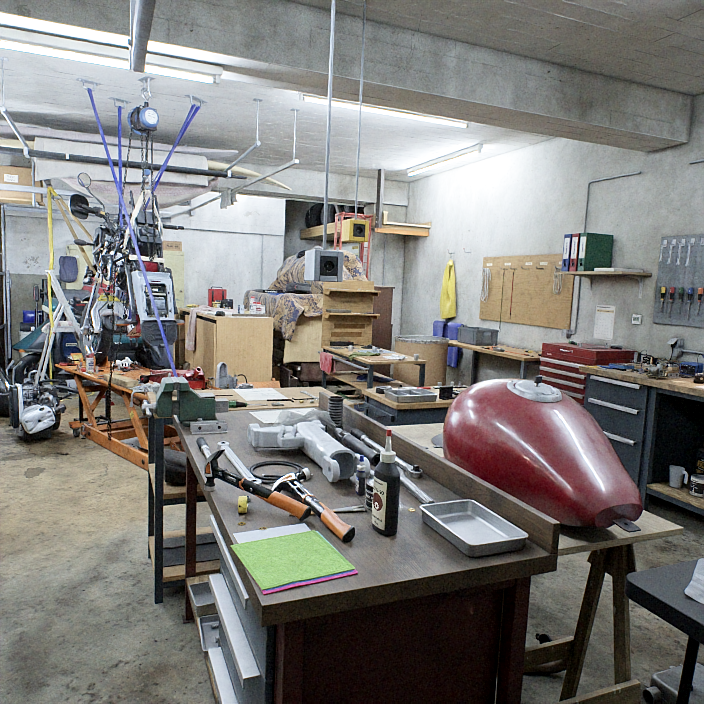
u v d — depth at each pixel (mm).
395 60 3321
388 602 1099
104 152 5630
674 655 2350
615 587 1803
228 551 1306
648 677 2207
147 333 4363
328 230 9252
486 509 1390
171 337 4519
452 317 7205
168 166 5662
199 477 1684
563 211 5440
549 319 5602
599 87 3893
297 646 1070
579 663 1945
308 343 6247
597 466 1594
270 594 1038
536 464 1606
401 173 7592
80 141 5672
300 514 1345
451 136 5635
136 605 2541
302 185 7633
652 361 4364
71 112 5360
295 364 6350
